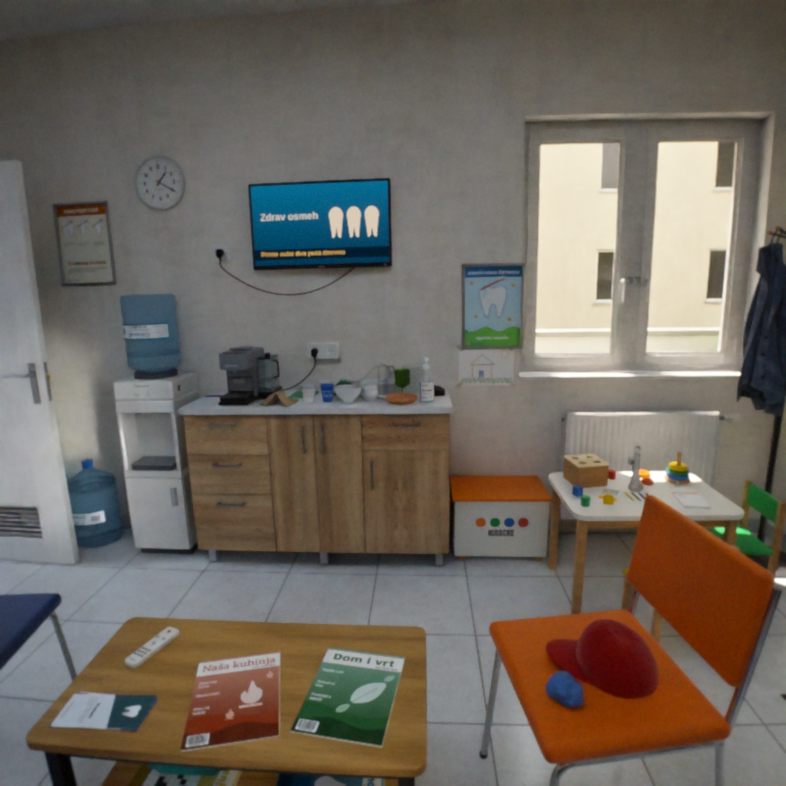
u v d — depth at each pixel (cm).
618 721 106.2
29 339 242.2
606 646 115.8
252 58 253.3
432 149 256.7
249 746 106.1
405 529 251.6
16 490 260.3
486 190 258.9
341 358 281.4
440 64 248.3
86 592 241.2
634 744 101.7
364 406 241.1
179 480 264.4
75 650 200.4
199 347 285.6
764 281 222.7
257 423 245.6
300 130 258.9
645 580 133.8
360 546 255.1
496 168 256.4
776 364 222.8
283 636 141.7
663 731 103.2
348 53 250.0
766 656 187.1
